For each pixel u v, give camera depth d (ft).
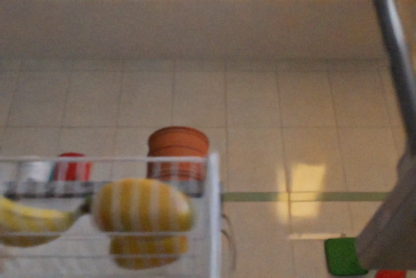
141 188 2.506
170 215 2.494
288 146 9.415
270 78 10.272
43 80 10.206
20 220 2.482
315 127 9.645
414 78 3.438
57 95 10.008
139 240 2.551
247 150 9.364
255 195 8.876
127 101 9.941
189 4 9.371
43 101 9.927
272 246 8.383
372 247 3.502
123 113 9.788
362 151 9.369
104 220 2.469
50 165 3.886
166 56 10.486
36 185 3.583
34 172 3.754
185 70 10.367
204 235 3.055
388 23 3.729
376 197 8.870
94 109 9.834
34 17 9.609
